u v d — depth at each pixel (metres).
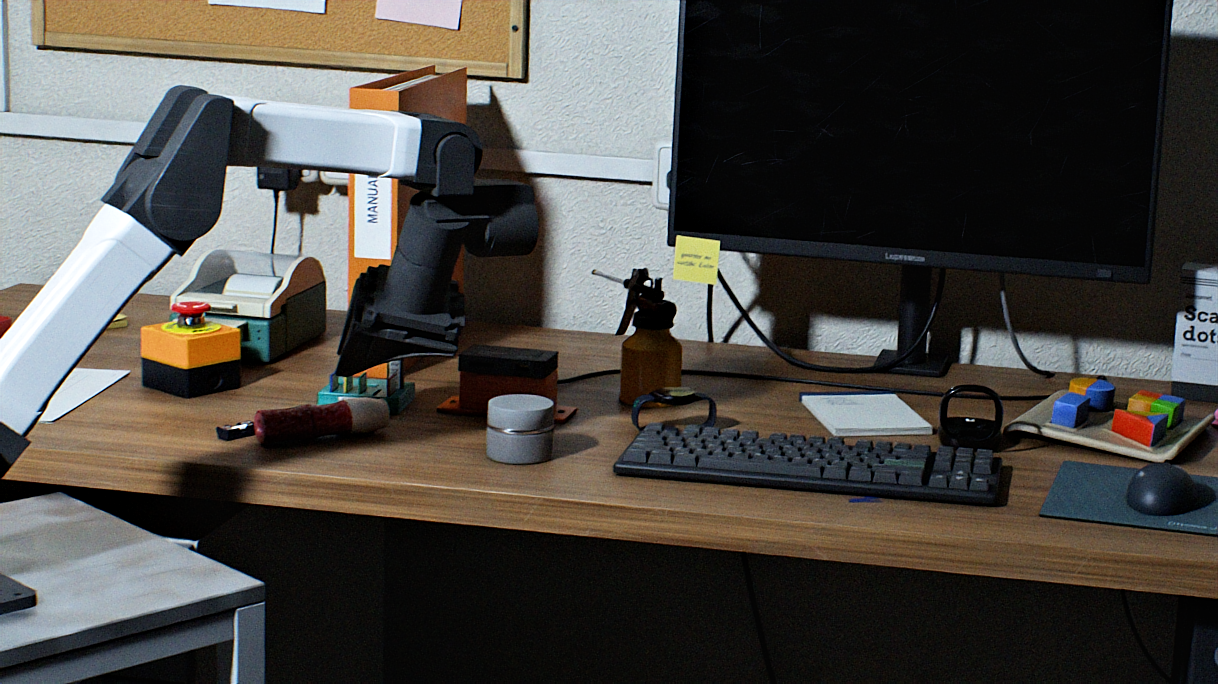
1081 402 2.241
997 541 1.906
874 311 2.604
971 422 2.210
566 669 2.753
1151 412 2.241
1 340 1.783
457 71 2.516
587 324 2.661
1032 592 2.641
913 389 2.429
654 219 2.623
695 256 2.418
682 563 2.702
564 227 2.642
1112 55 2.325
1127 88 2.327
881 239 2.386
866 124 2.373
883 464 2.047
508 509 1.970
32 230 2.748
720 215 2.409
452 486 1.979
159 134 1.836
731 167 2.401
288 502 2.001
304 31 2.631
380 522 2.611
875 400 2.339
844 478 2.019
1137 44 2.320
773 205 2.399
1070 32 2.329
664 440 2.103
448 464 2.047
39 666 1.677
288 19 2.631
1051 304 2.570
